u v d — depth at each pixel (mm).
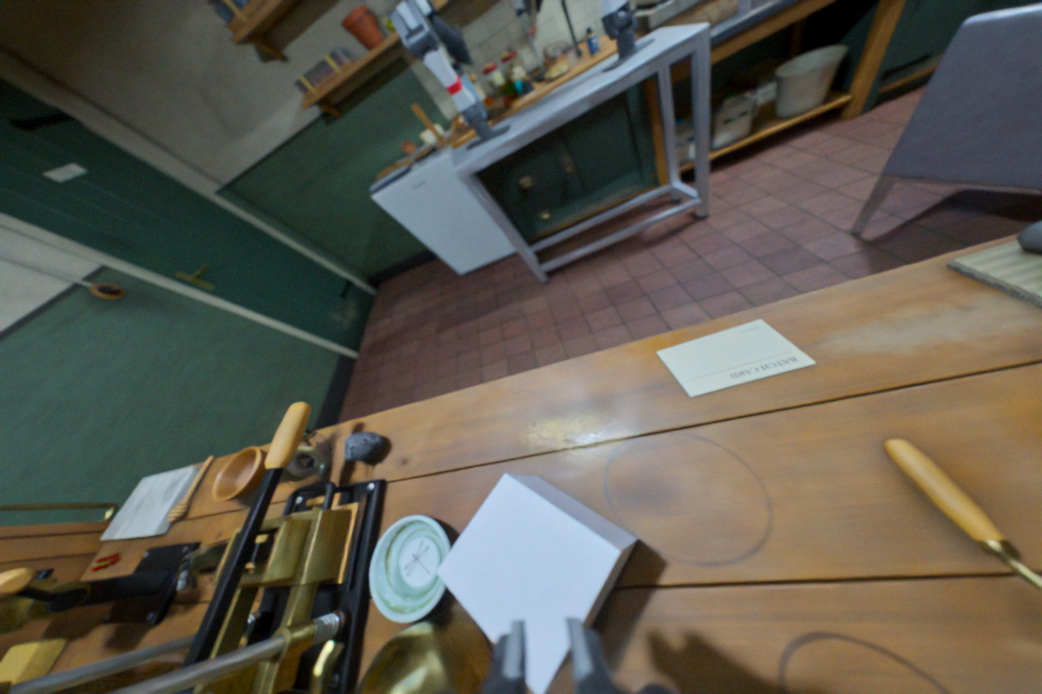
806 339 275
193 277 1551
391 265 2739
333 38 1452
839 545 195
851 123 1536
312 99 1495
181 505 528
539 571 205
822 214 1293
